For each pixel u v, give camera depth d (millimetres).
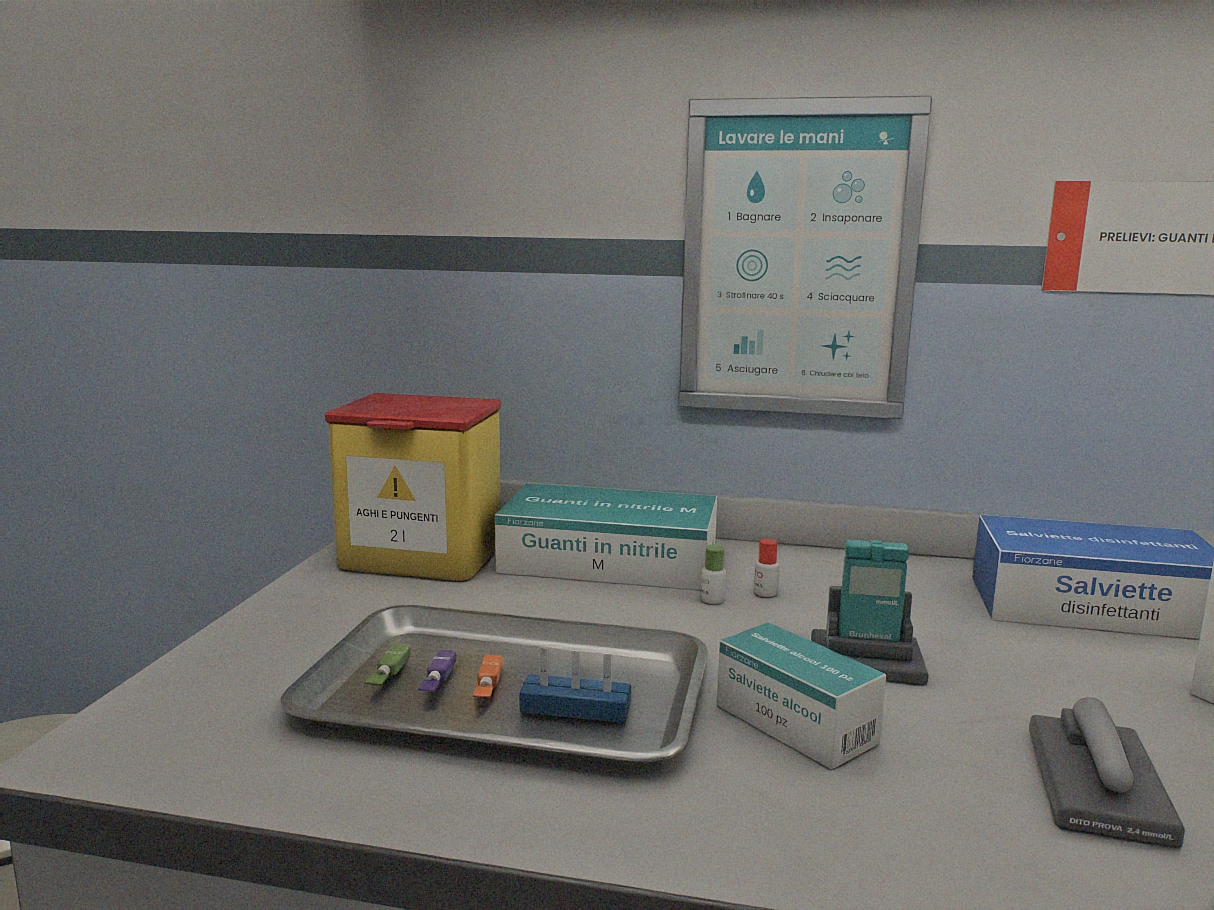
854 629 782
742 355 1050
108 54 1132
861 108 960
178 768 630
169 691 731
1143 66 910
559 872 535
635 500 1019
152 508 1270
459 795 605
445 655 762
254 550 1251
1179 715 714
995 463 1025
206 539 1263
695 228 1023
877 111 958
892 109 955
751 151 998
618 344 1083
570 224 1063
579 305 1082
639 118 1020
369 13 1055
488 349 1117
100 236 1191
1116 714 715
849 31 957
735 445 1081
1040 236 964
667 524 940
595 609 894
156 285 1191
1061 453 1008
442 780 620
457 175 1077
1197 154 918
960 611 900
